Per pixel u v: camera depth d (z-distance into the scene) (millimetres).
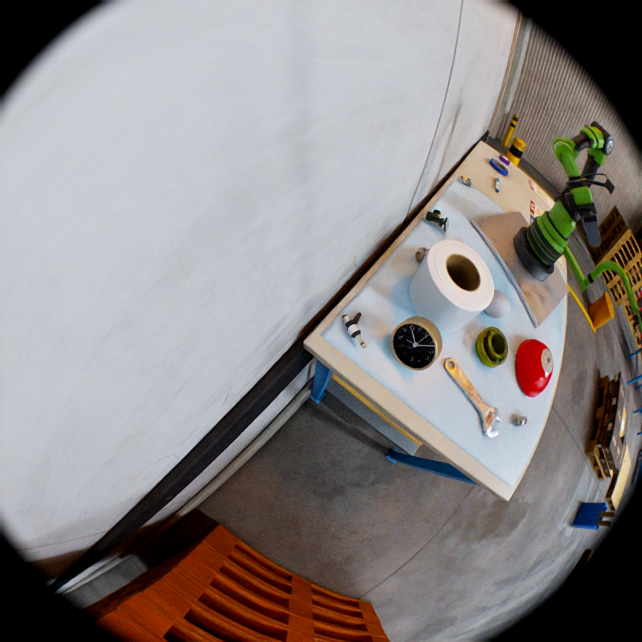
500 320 466
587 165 147
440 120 326
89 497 170
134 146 72
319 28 69
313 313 478
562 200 307
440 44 124
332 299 524
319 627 339
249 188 155
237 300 239
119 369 151
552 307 461
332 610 549
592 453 668
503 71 470
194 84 68
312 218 249
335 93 135
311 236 274
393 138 253
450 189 651
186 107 77
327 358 444
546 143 2063
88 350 116
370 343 454
